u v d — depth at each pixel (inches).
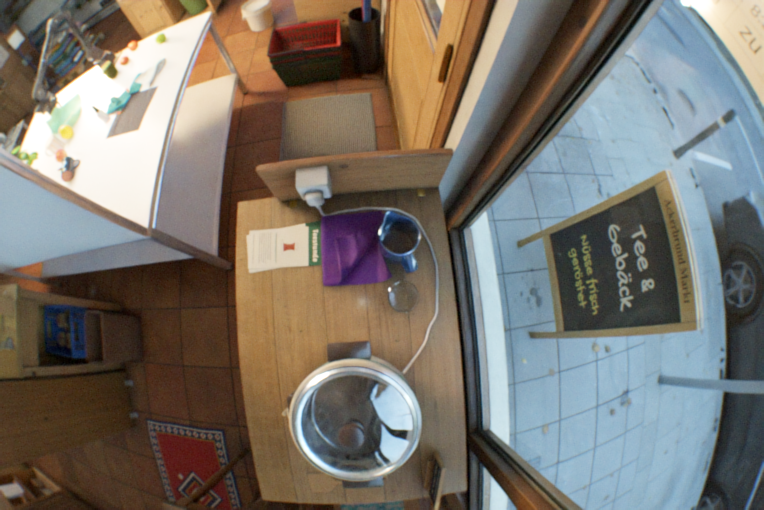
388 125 66.99
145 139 35.09
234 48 74.95
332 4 55.91
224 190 63.77
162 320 57.33
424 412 25.15
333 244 28.24
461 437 24.54
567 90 12.69
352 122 66.99
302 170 23.33
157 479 48.22
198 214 53.02
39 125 39.19
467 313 36.33
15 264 29.30
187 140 56.94
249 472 50.43
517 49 12.65
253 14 68.49
